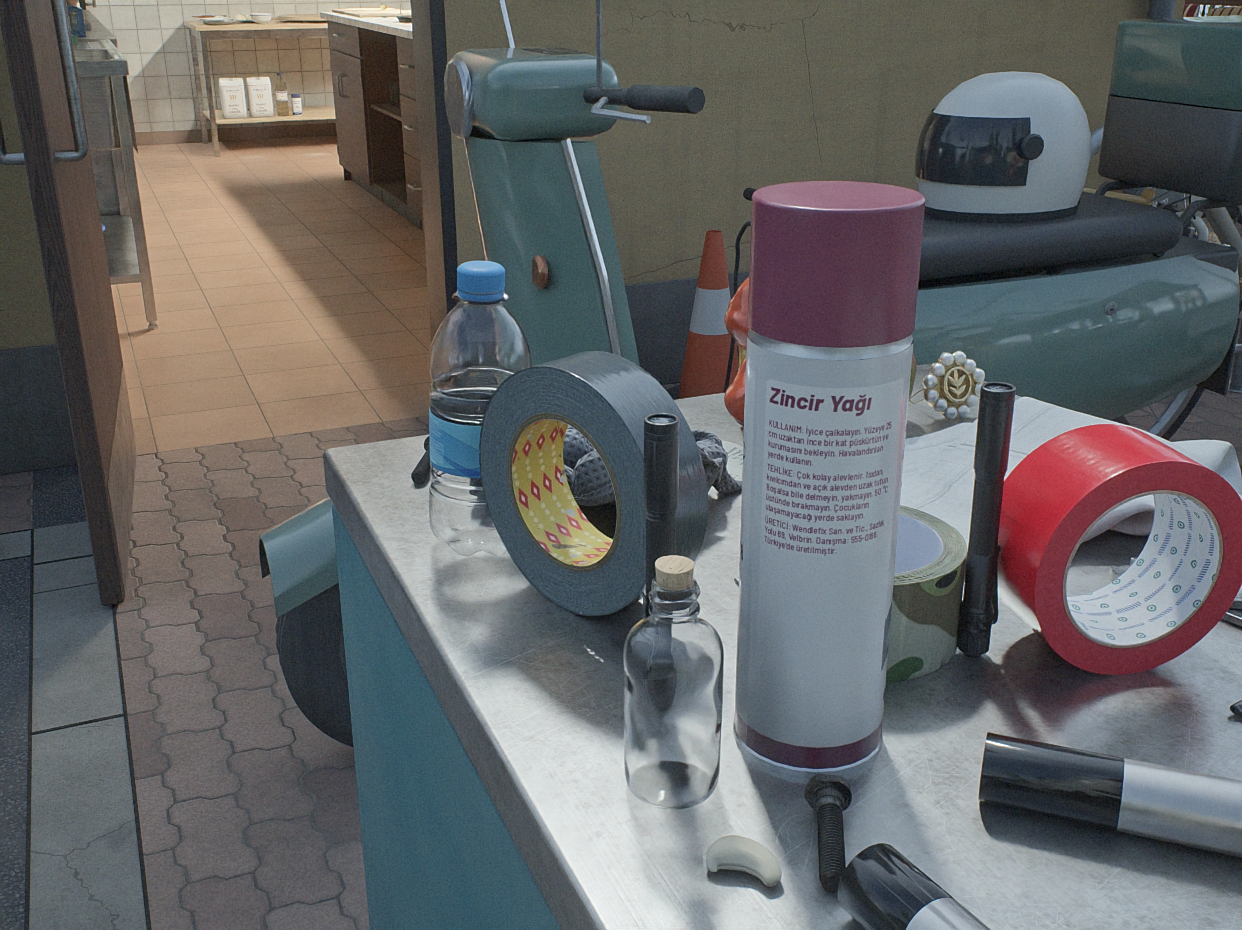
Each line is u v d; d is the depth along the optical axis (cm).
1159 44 230.8
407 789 77.5
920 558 65.7
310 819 195.7
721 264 358.5
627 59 353.8
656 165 367.5
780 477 49.6
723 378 365.5
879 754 55.2
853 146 390.1
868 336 46.9
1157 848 49.4
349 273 530.9
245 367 410.4
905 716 57.9
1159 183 235.1
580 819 51.2
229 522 298.2
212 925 174.7
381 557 74.4
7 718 222.5
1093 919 45.9
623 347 183.8
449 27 332.7
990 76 213.1
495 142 178.9
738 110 371.6
